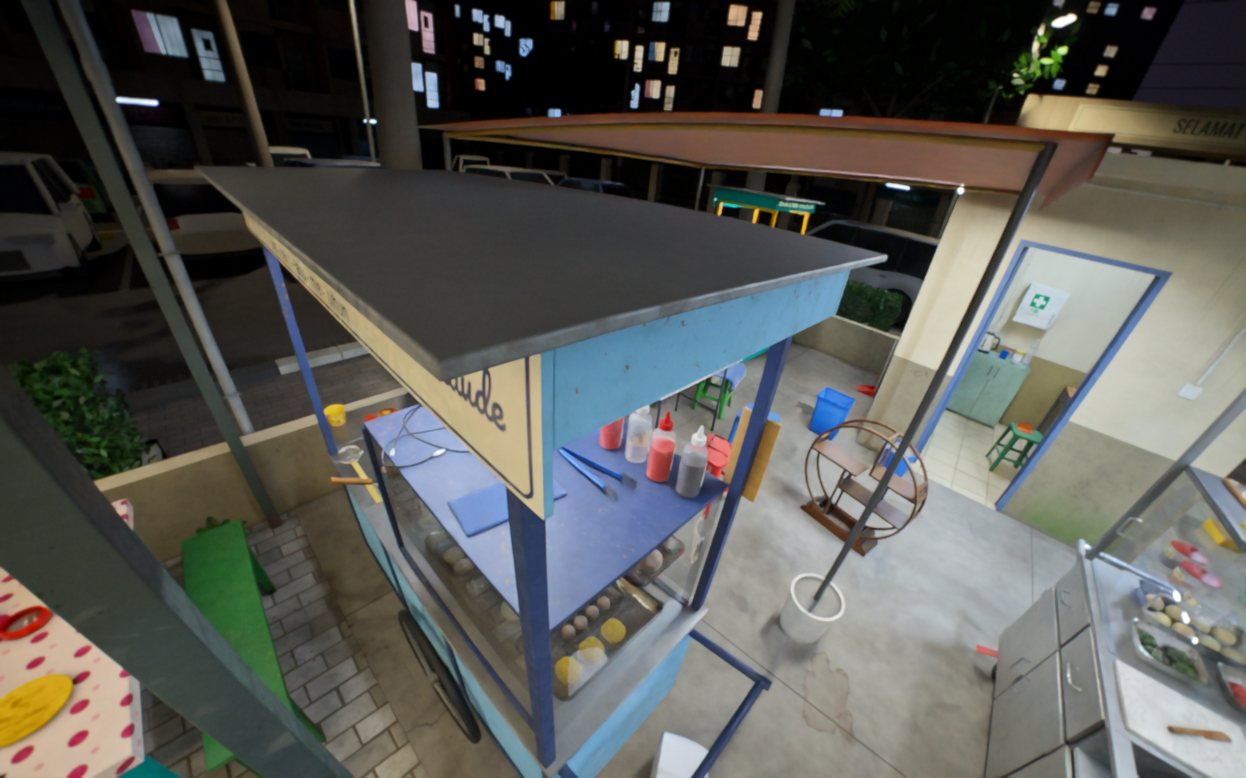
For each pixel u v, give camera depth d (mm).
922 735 1740
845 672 1987
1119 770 955
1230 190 1848
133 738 894
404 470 957
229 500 2162
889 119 1085
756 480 1020
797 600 2059
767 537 2764
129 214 1401
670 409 4066
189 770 1335
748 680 1923
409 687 1716
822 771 1601
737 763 1610
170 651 376
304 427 2331
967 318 1264
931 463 3746
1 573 1161
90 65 1296
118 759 848
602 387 341
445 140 2100
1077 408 2662
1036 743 1306
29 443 255
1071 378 4055
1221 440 2200
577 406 327
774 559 2604
